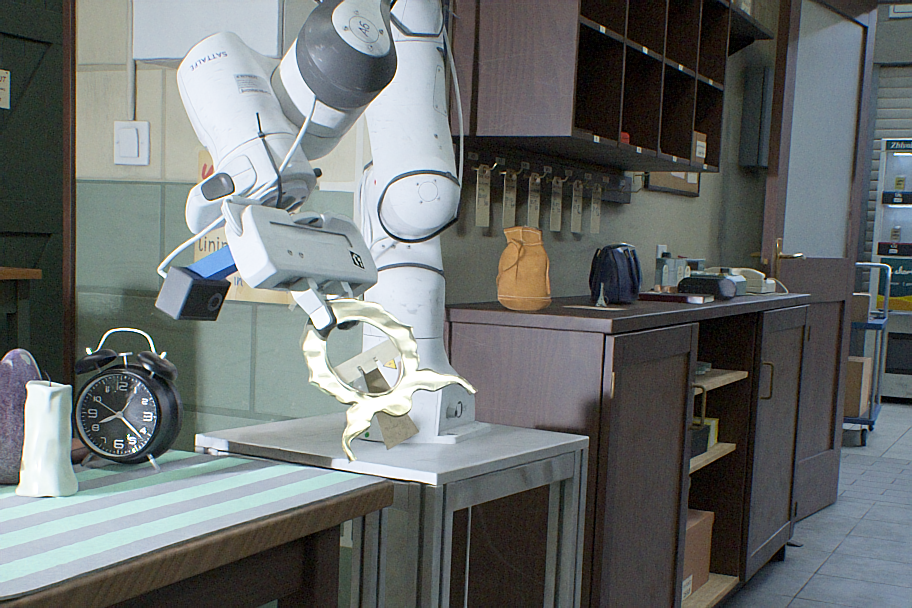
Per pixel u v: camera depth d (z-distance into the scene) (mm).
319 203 2418
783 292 4541
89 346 2691
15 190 5397
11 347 4592
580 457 1828
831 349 5143
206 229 1256
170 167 2559
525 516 2561
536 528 2553
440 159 1640
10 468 1338
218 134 1252
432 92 1685
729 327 3646
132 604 1166
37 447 1283
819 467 5119
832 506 5297
